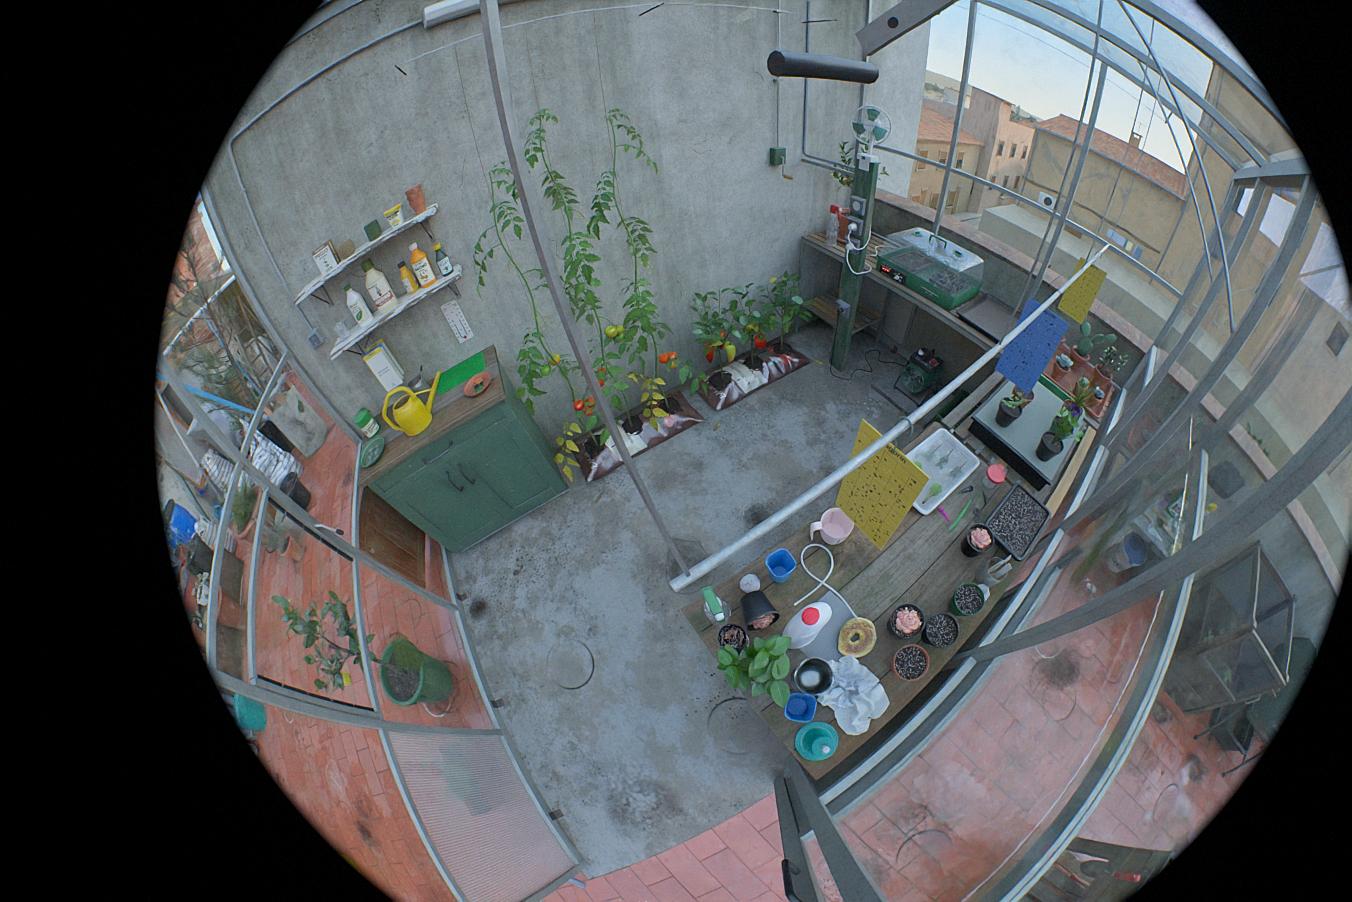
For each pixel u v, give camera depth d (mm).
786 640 685
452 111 801
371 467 1072
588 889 662
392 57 481
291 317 730
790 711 730
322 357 928
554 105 1045
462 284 1281
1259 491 170
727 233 2015
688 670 1435
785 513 300
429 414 1223
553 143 1159
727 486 2055
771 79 1470
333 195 647
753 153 1747
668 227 1773
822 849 346
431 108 735
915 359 2238
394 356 1210
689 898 701
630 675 1403
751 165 1792
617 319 1944
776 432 2292
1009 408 1133
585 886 651
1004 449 1157
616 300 1867
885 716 709
